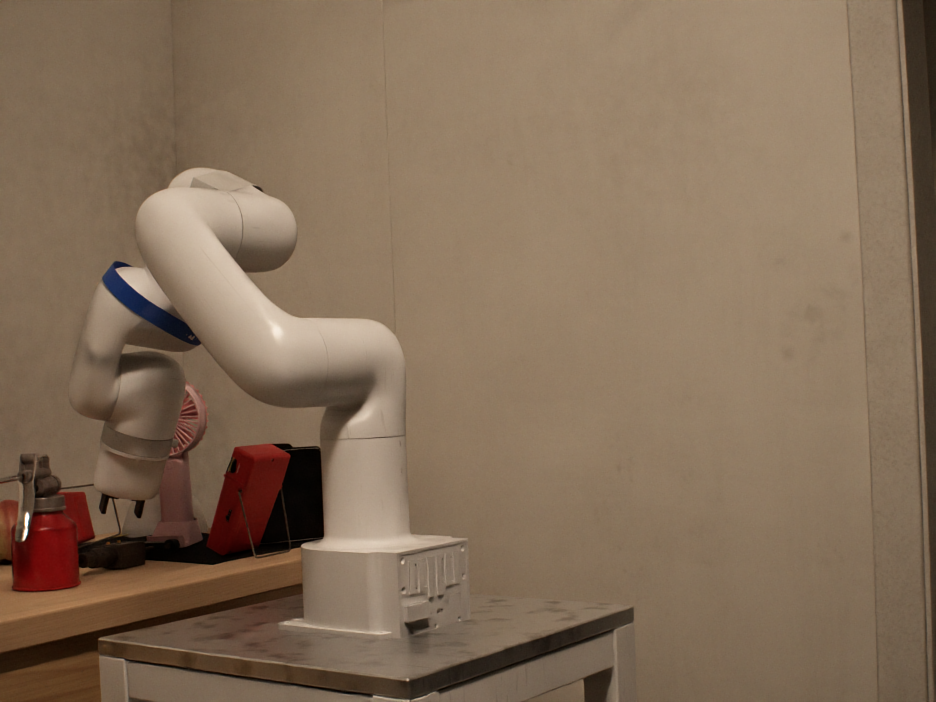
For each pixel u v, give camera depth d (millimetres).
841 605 1517
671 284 1622
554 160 1705
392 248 1842
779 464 1554
